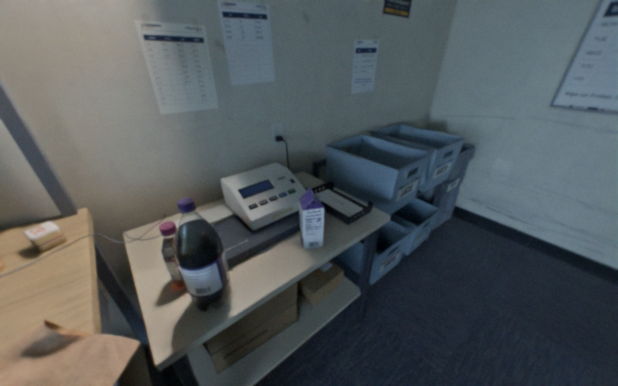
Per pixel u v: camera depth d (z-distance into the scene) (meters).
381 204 1.231
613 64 1.335
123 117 0.808
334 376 1.162
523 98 1.670
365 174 1.230
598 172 1.515
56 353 0.406
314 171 1.429
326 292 1.233
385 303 1.502
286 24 1.035
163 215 1.019
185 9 0.801
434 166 1.370
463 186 2.163
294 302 1.049
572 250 1.732
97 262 0.848
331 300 1.230
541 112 1.624
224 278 0.612
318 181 1.286
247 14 0.924
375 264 1.391
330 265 1.302
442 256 1.848
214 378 0.935
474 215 2.168
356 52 1.346
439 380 1.145
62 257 0.615
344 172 1.344
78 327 0.456
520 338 1.312
